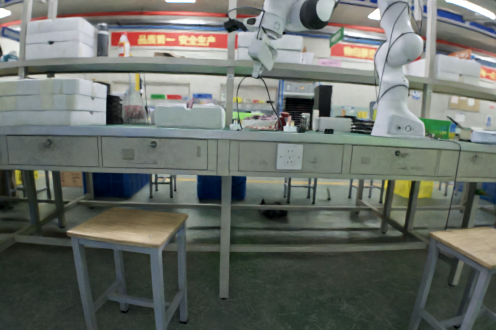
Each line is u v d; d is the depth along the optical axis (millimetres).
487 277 603
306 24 766
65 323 892
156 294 719
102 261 1362
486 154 909
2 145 787
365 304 1108
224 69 1516
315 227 1985
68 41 1257
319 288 1229
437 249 800
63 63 1281
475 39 5323
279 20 768
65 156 811
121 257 957
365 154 875
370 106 2402
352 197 2872
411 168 897
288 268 1400
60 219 1712
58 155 809
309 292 1197
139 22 5240
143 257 1440
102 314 971
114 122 1185
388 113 953
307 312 1060
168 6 5094
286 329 962
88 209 2134
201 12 5419
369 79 1578
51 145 801
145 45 5481
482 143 987
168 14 5103
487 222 2128
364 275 1343
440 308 1051
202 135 824
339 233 1887
